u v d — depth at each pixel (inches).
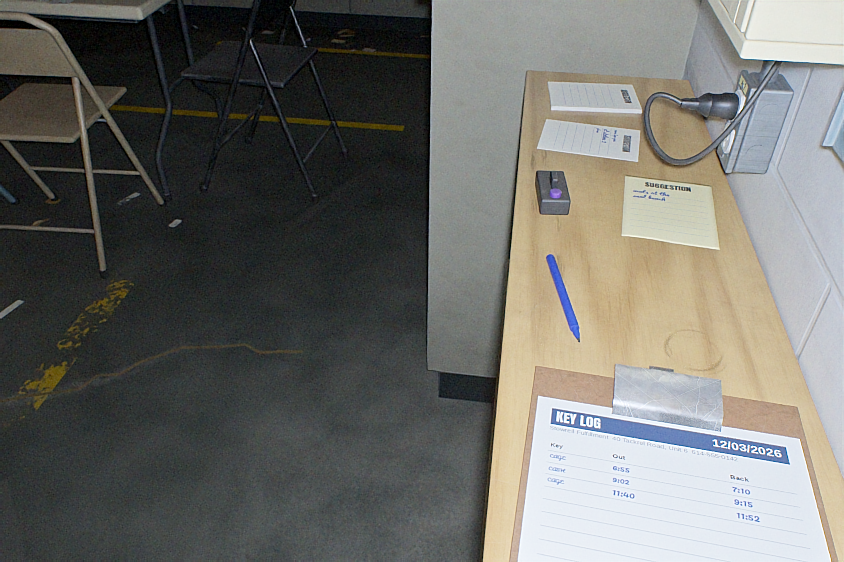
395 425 70.54
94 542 60.05
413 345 79.85
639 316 27.81
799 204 27.43
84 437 69.00
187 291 87.25
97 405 72.30
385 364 77.39
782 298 28.19
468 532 61.11
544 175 34.97
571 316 27.22
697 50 46.14
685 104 30.67
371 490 64.43
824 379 23.94
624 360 25.83
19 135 81.32
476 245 61.00
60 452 67.53
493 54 50.57
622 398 23.54
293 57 101.67
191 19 170.74
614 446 22.51
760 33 20.18
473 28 49.65
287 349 79.15
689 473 21.70
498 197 57.75
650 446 22.52
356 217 101.02
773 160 30.65
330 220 100.33
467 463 66.92
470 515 62.45
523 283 29.43
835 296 23.73
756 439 22.78
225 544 60.00
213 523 61.59
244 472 65.88
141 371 76.22
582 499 20.93
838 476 21.83
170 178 109.44
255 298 86.28
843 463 22.12
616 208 34.21
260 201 104.26
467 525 61.65
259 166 112.74
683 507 20.74
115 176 109.79
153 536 60.54
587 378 24.92
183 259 92.56
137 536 60.53
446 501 63.57
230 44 105.73
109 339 80.20
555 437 22.78
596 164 37.73
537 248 31.46
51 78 140.77
